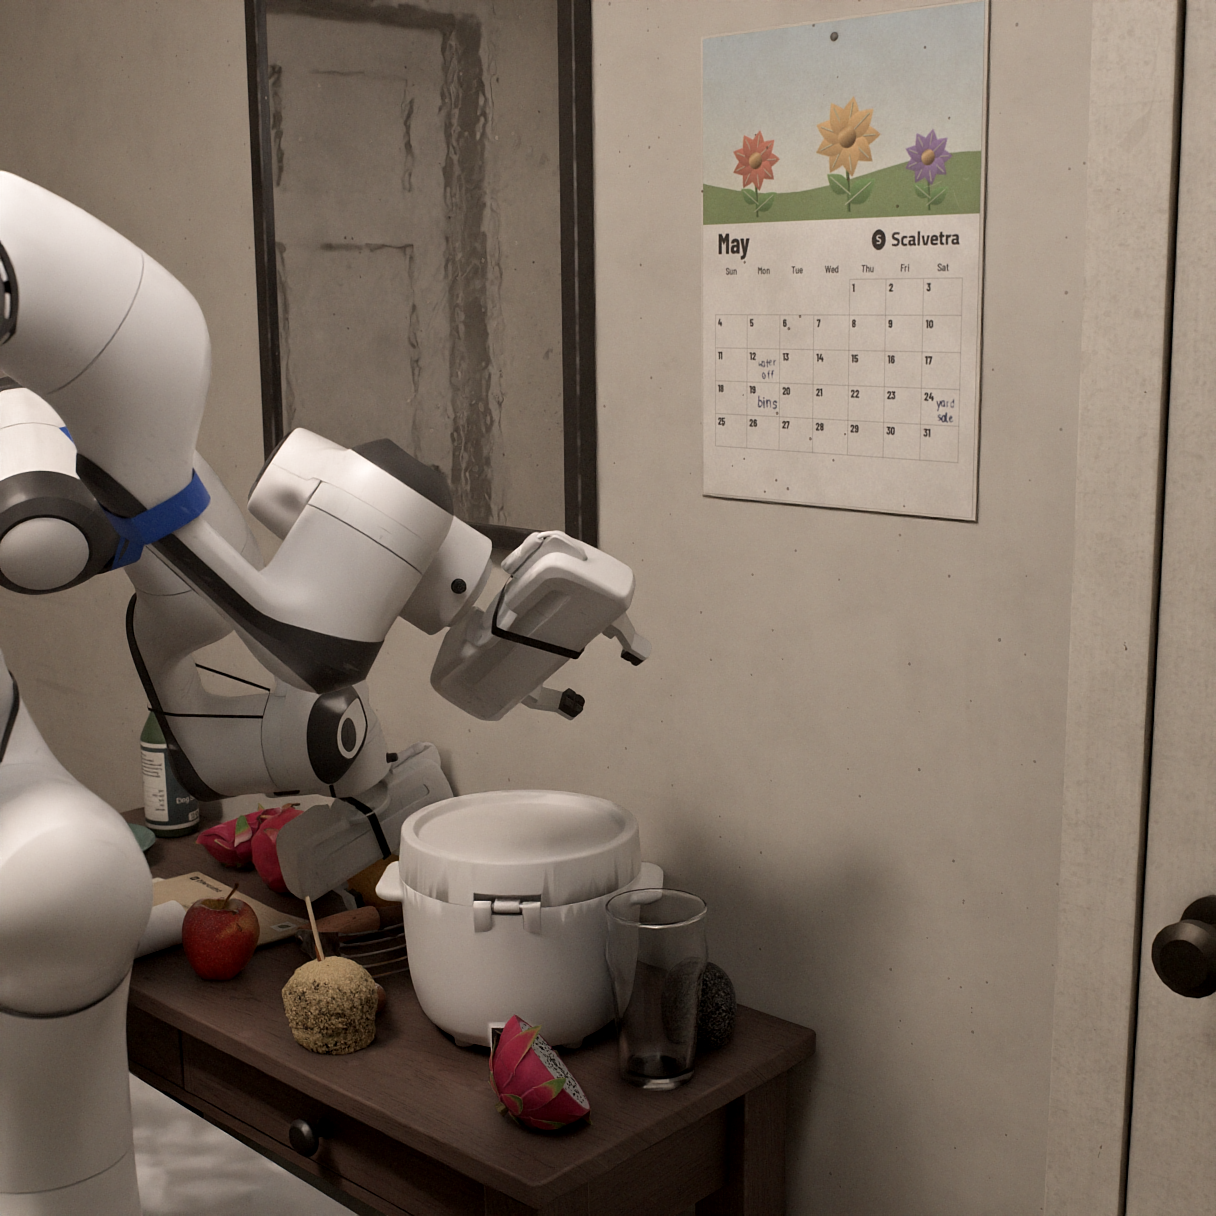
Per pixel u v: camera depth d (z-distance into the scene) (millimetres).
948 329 1325
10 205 949
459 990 1432
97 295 977
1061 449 1278
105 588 2264
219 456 2037
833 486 1422
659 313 1531
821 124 1378
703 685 1560
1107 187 1206
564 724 1693
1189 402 1196
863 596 1423
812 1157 1551
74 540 1274
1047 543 1298
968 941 1400
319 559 1146
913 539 1381
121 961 935
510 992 1418
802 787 1497
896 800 1430
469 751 1799
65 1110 985
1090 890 1298
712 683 1552
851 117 1357
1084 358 1238
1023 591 1318
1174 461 1210
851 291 1382
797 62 1385
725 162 1450
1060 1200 1356
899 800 1428
